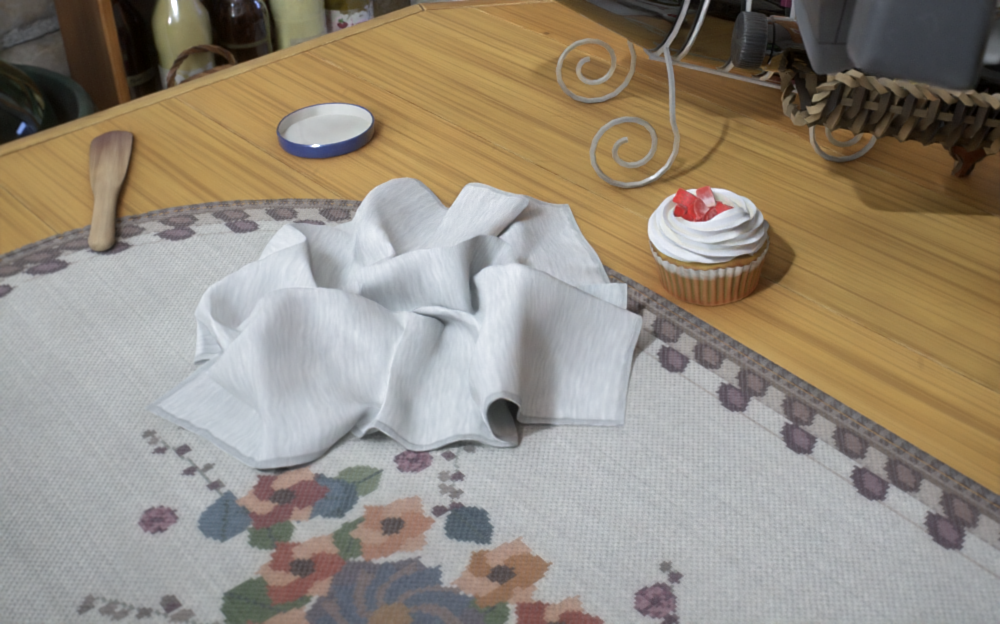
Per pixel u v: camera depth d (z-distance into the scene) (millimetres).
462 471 633
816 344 714
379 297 726
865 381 685
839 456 634
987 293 751
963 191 851
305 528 603
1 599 571
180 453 651
